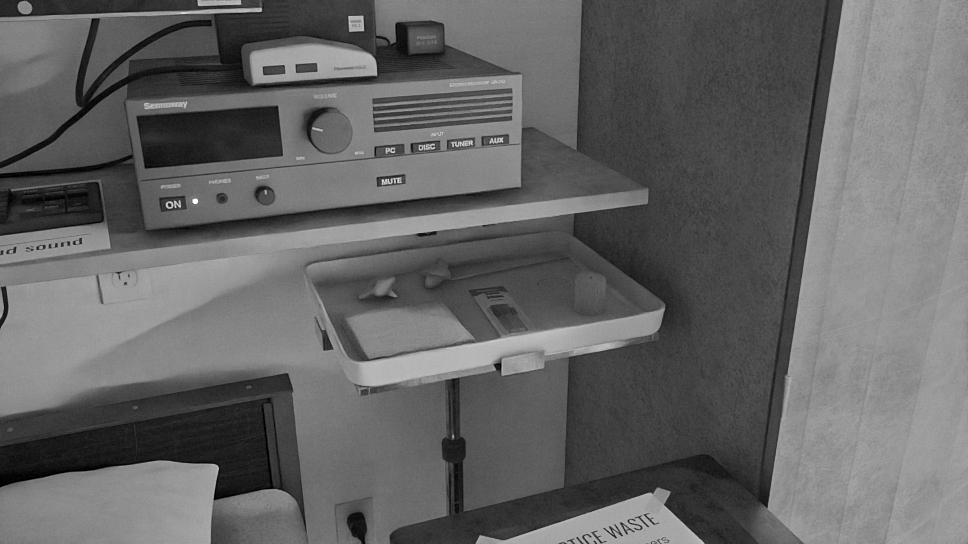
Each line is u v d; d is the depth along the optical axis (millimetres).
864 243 973
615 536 980
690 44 1093
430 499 1603
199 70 921
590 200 1059
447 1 1280
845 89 885
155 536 996
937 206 994
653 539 975
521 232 1467
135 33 1147
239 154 914
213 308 1322
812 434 1058
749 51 986
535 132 1366
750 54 985
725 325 1106
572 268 1384
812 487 1095
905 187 965
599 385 1487
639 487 1070
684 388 1223
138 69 1044
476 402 1561
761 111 981
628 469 1426
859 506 1143
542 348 1109
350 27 1049
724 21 1022
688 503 1036
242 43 1017
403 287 1315
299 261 1344
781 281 989
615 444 1459
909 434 1126
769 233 997
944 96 937
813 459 1076
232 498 1242
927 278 1031
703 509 1025
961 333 1090
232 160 914
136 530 999
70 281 1232
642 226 1271
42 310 1232
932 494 1192
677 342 1223
